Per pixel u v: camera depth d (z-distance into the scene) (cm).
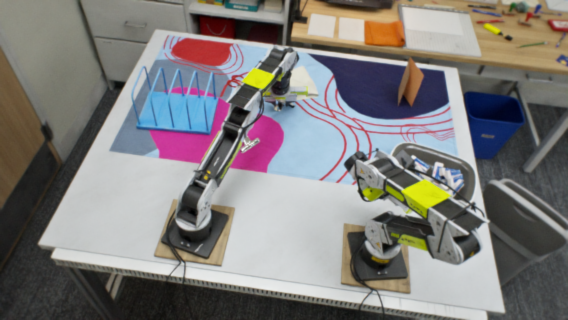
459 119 159.2
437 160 142.4
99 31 230.2
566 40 194.2
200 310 184.0
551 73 187.3
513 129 225.7
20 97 186.1
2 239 186.4
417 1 207.4
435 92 167.7
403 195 92.5
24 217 199.9
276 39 247.4
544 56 185.5
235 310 185.0
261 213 128.6
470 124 227.3
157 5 213.9
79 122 239.4
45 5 196.6
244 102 116.4
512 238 164.7
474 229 86.4
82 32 231.0
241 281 115.2
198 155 140.8
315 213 129.7
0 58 171.0
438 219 84.9
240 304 186.7
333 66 173.9
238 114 119.9
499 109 241.6
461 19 198.0
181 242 117.2
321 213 129.9
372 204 133.0
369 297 114.6
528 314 191.8
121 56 241.6
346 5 201.3
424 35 188.1
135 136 144.3
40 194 210.1
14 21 177.7
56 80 212.9
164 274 115.2
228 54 174.6
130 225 123.4
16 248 196.6
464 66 189.8
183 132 146.0
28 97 191.3
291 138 148.0
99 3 216.9
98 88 256.1
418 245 94.3
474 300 115.6
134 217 125.1
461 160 140.9
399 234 99.7
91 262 116.0
